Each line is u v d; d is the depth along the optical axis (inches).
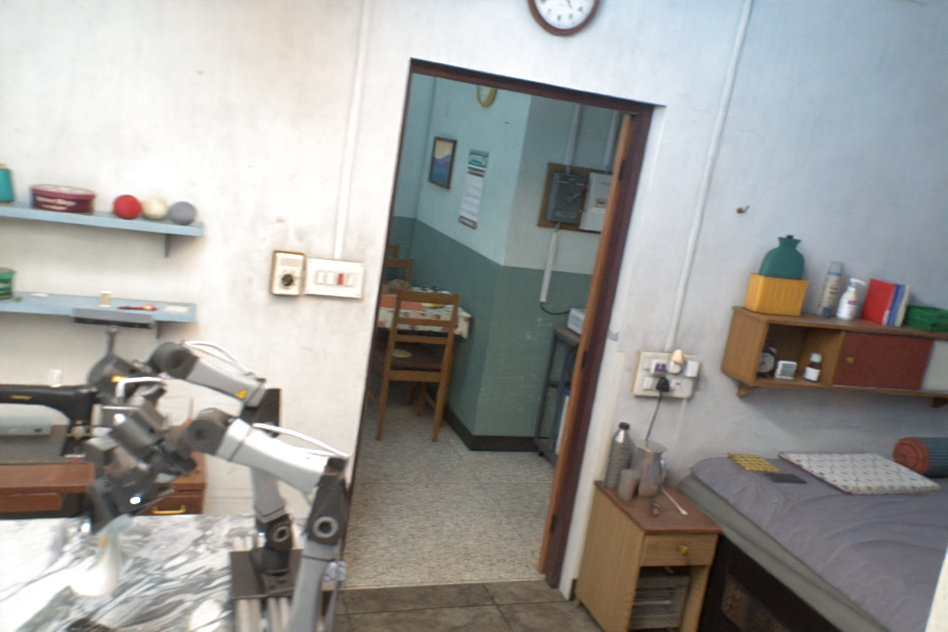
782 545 115.95
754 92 126.43
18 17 93.23
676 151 124.49
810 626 108.75
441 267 225.51
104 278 102.26
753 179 130.21
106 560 57.57
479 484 176.53
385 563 139.68
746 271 134.06
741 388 138.19
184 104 100.50
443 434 201.81
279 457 53.59
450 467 182.87
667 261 128.69
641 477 129.30
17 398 92.46
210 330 107.92
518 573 143.45
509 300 188.38
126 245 102.16
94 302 99.58
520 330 191.19
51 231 99.18
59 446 97.03
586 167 186.72
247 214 105.91
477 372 194.40
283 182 106.43
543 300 190.59
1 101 94.54
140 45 97.55
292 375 113.02
